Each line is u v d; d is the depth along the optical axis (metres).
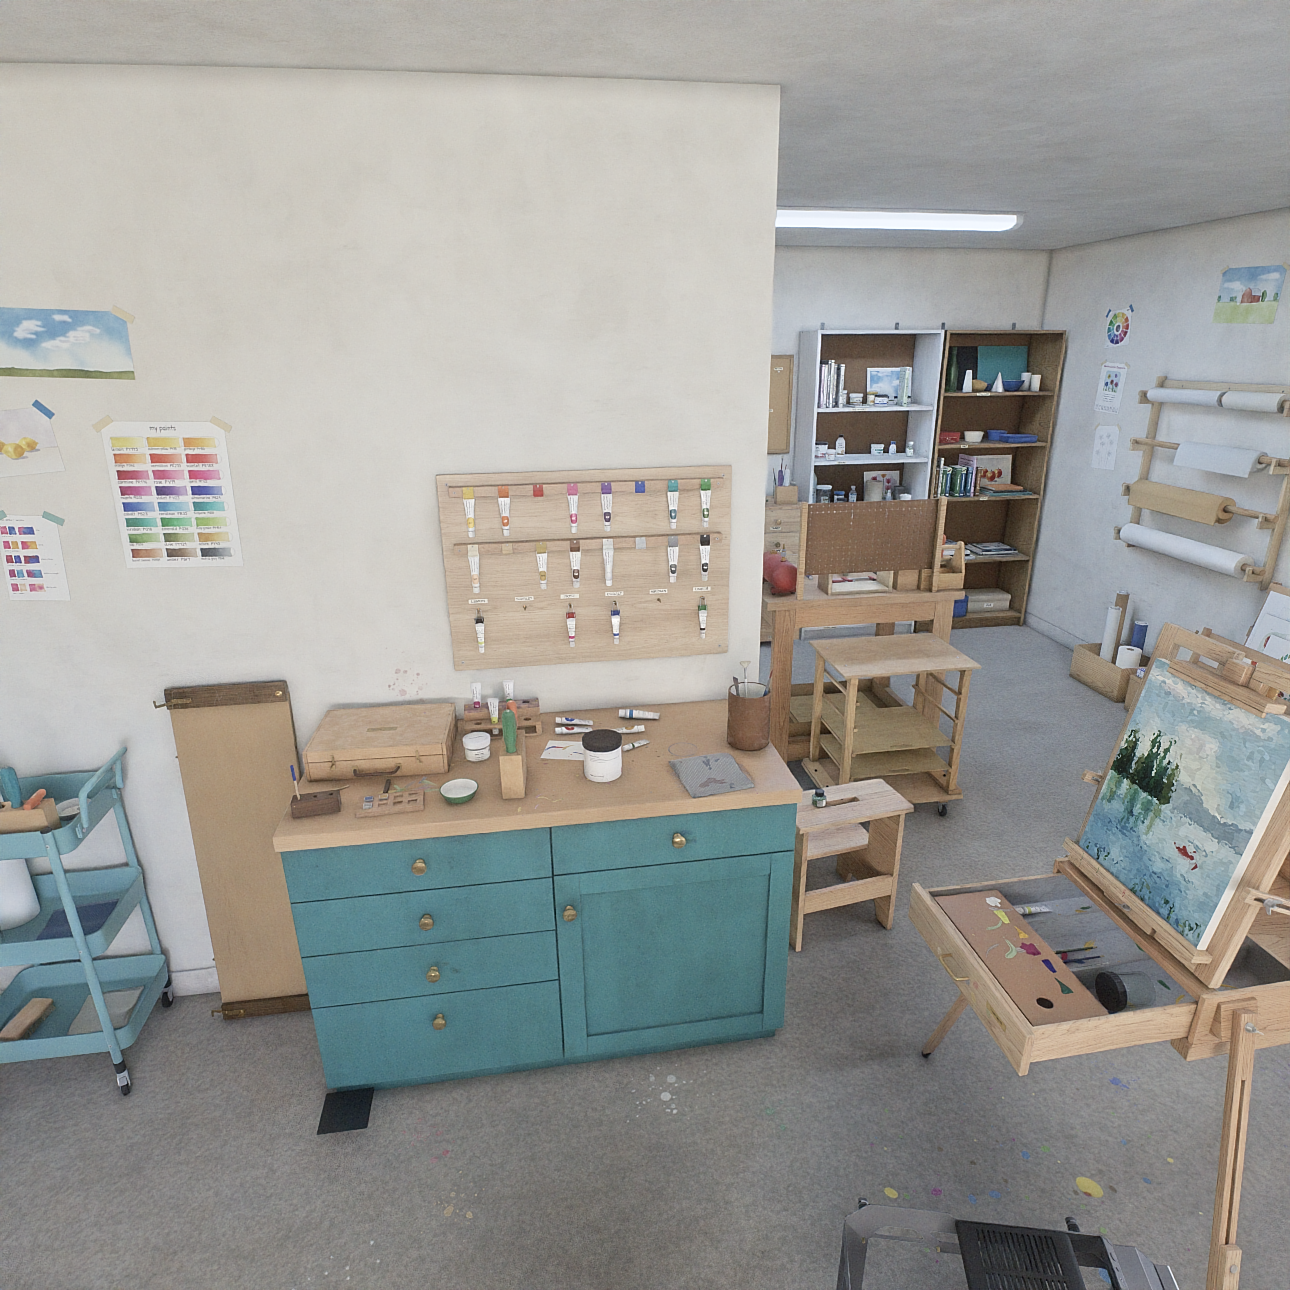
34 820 1.911
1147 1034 1.331
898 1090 2.127
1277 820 1.245
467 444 2.067
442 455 2.066
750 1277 1.696
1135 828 1.482
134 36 1.546
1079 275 4.923
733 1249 1.750
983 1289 1.216
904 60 1.742
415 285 1.927
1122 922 1.487
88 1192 1.874
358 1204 1.850
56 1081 2.167
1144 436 4.498
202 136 1.760
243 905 2.306
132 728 2.173
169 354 1.891
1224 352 3.945
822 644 3.388
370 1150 1.979
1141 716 1.504
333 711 2.170
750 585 2.319
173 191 1.785
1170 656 1.491
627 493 2.162
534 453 2.101
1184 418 4.215
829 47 1.665
